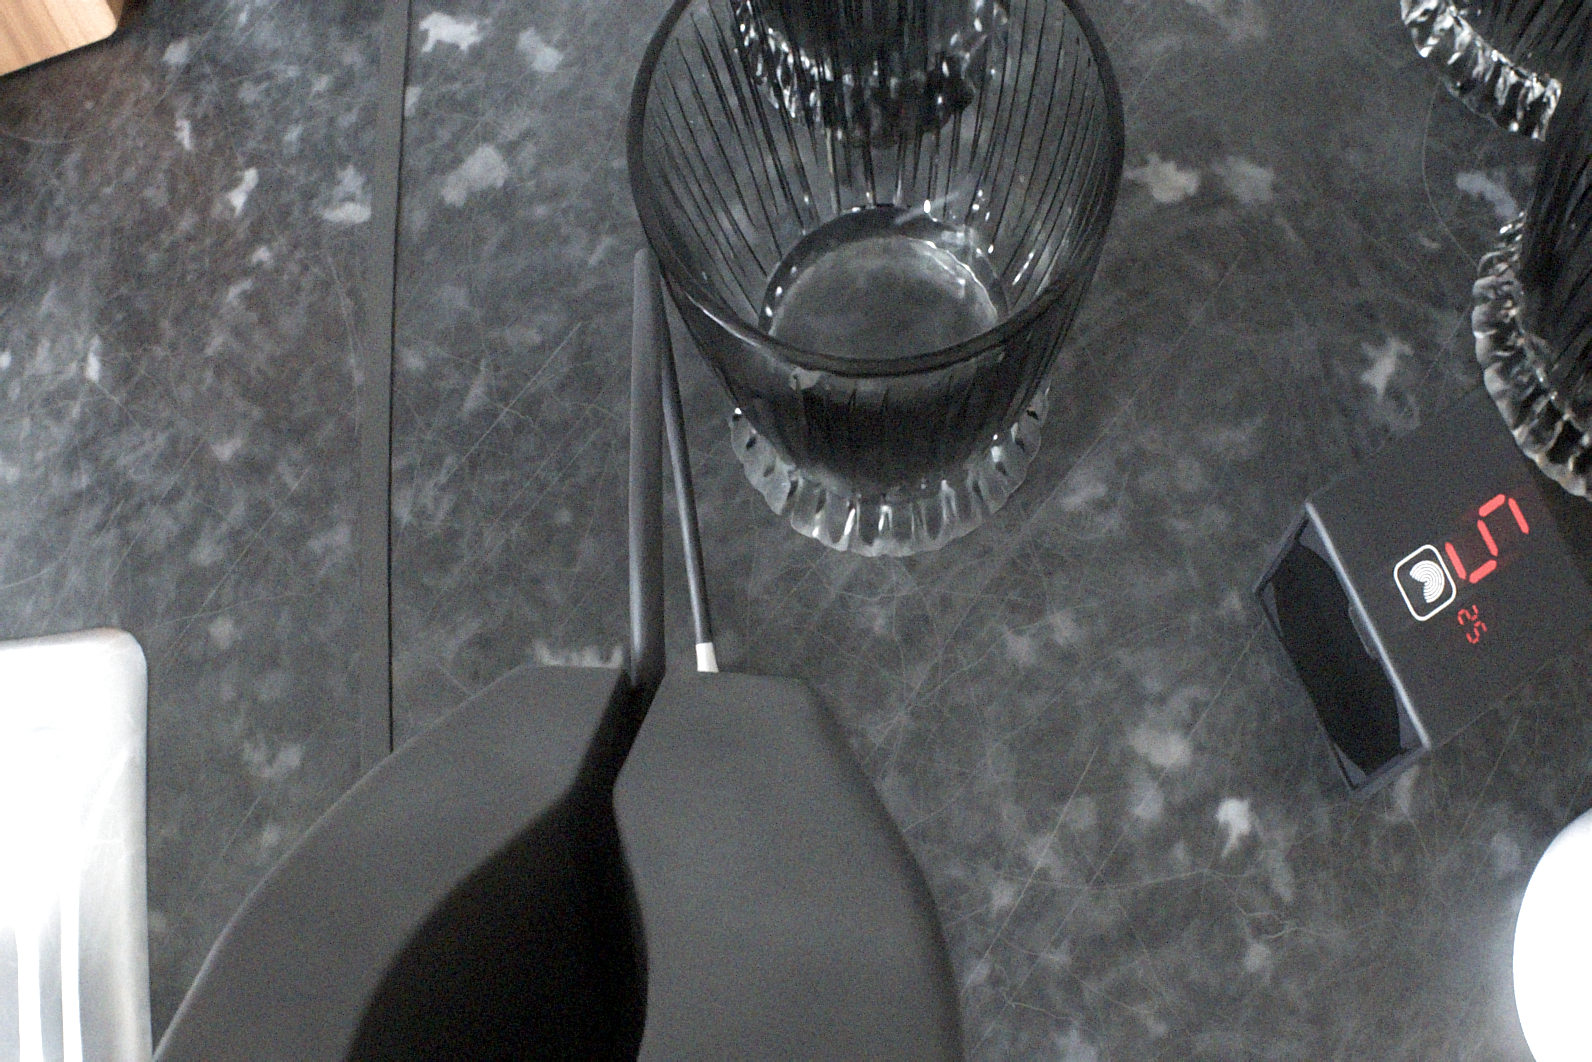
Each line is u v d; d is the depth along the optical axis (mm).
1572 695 297
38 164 371
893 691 309
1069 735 303
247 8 380
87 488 337
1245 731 301
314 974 104
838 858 119
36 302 356
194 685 319
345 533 328
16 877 313
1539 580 254
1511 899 285
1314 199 338
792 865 118
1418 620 253
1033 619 311
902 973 106
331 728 314
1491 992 279
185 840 308
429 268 347
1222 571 312
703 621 305
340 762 312
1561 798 290
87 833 306
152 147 368
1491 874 287
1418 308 327
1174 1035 283
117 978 295
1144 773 300
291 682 318
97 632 322
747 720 140
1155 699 304
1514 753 294
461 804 125
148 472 337
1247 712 302
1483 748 295
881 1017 102
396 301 345
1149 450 321
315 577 325
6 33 367
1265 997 284
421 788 128
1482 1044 276
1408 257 332
